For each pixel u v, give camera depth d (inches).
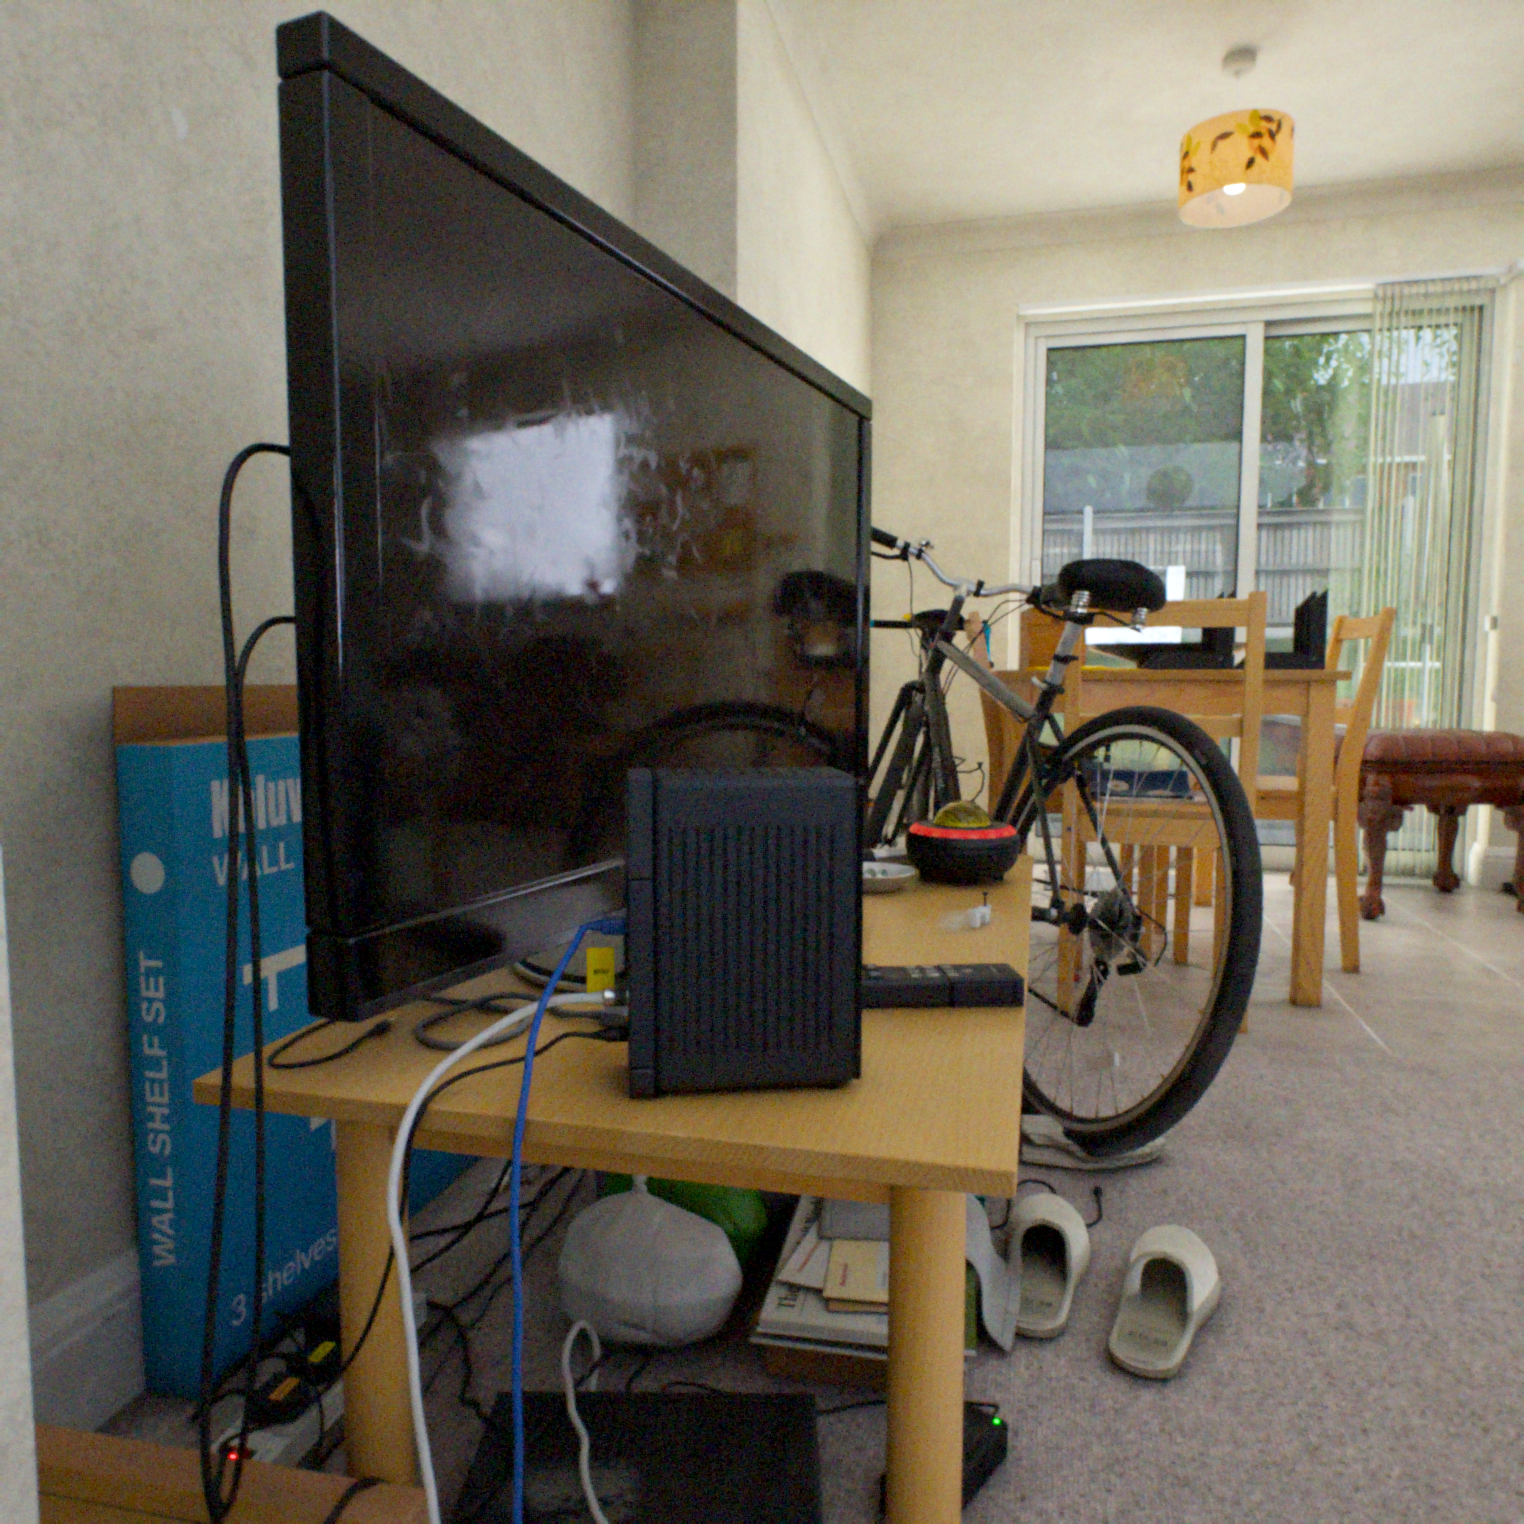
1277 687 94.19
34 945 39.56
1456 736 129.55
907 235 159.49
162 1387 43.71
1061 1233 51.23
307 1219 49.61
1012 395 159.21
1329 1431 41.78
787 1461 37.15
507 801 33.05
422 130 28.63
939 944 44.68
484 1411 42.82
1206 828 89.37
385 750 28.04
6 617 38.22
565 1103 28.02
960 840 56.07
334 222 25.90
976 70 117.16
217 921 43.75
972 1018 35.03
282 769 47.30
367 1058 31.28
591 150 85.52
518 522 33.05
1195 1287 48.01
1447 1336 47.81
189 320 46.04
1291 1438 41.39
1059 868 163.84
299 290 26.28
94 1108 42.27
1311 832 94.45
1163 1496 38.45
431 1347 46.89
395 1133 32.96
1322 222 147.60
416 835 29.51
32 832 39.38
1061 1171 63.65
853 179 140.37
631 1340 45.75
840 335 139.51
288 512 52.31
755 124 97.83
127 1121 43.82
